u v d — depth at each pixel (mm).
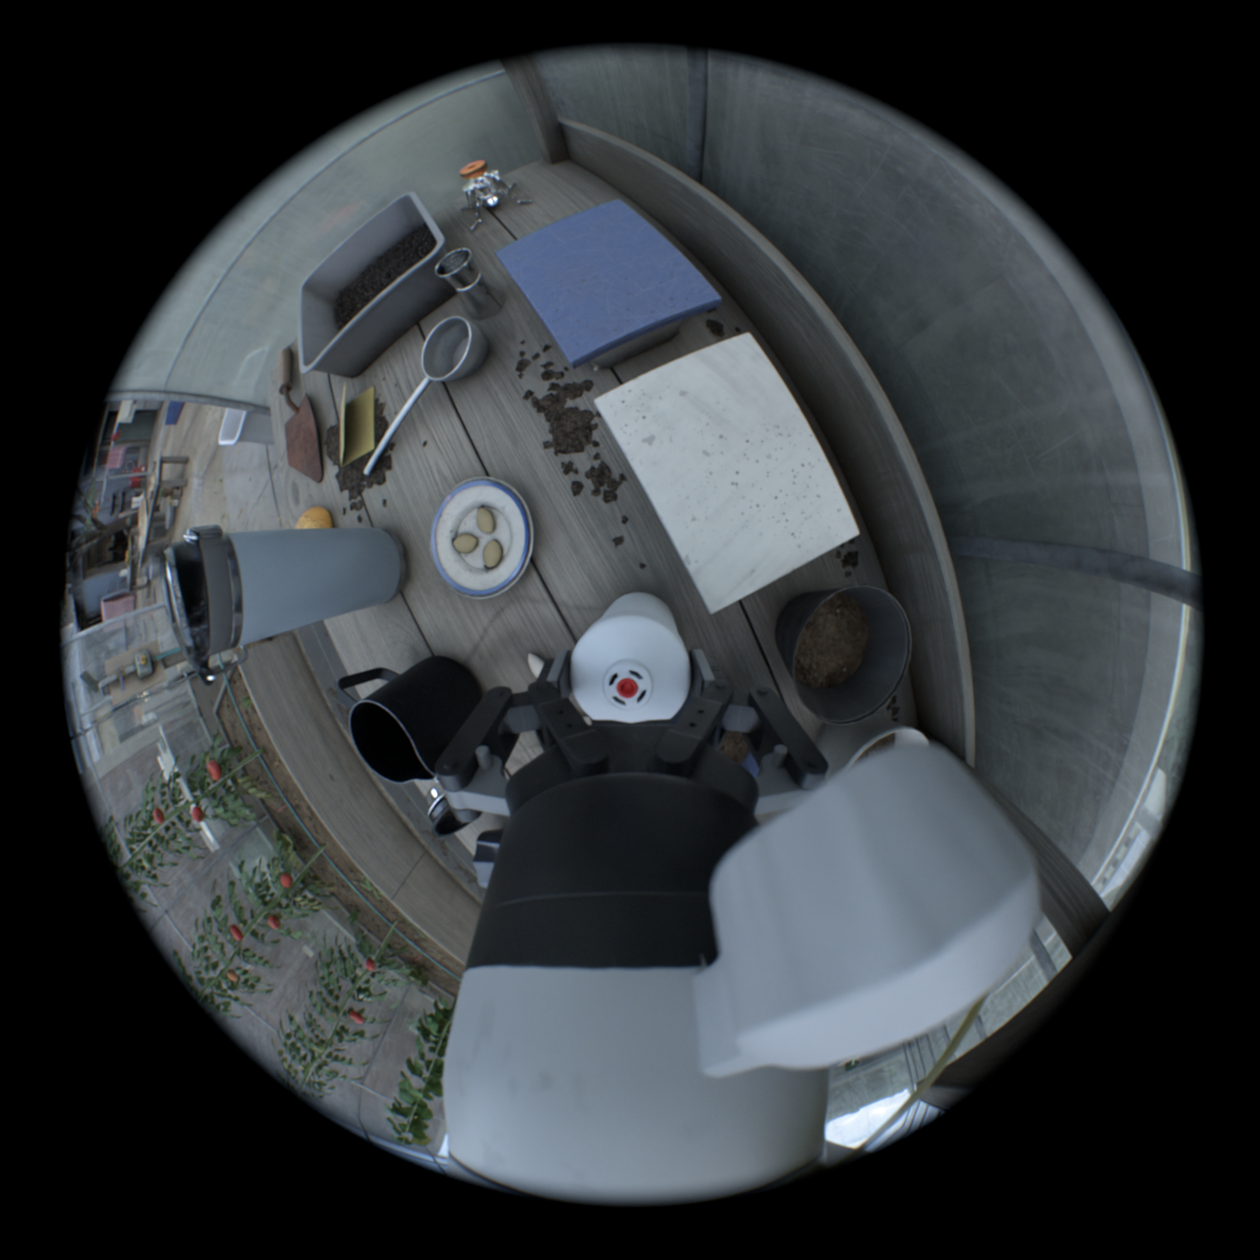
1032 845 107
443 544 305
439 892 1351
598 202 222
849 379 196
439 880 1403
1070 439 90
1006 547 167
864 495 268
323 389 287
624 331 203
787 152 99
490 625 331
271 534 162
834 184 109
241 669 897
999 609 274
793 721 130
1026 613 226
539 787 102
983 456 212
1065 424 88
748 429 213
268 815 1120
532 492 304
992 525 242
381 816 1323
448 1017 894
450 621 334
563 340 207
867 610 259
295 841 1168
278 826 1150
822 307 172
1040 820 204
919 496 196
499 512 303
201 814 474
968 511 273
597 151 152
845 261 203
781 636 279
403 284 194
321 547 206
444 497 291
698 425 215
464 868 1457
